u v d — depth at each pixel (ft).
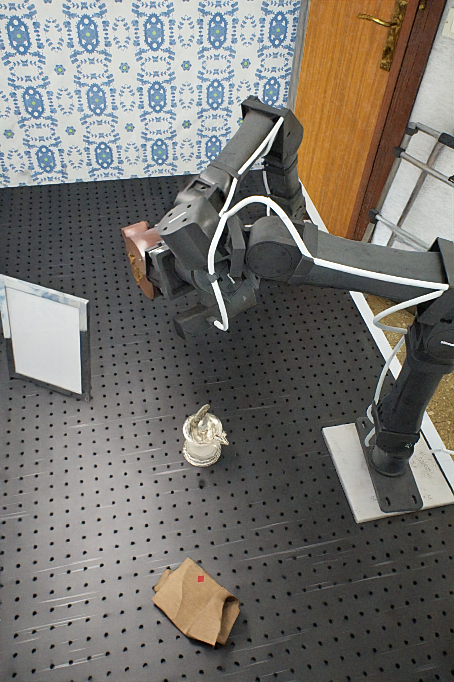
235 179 3.084
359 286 2.132
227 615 2.572
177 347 3.809
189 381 3.617
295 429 3.413
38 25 4.067
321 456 3.295
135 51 4.351
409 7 5.725
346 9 6.268
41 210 4.776
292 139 3.383
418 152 6.494
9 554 2.810
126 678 2.474
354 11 6.209
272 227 2.105
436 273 2.061
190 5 4.190
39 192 4.954
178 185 5.154
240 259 2.103
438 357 2.293
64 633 2.582
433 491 3.131
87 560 2.812
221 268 2.189
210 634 2.490
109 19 4.140
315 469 3.234
